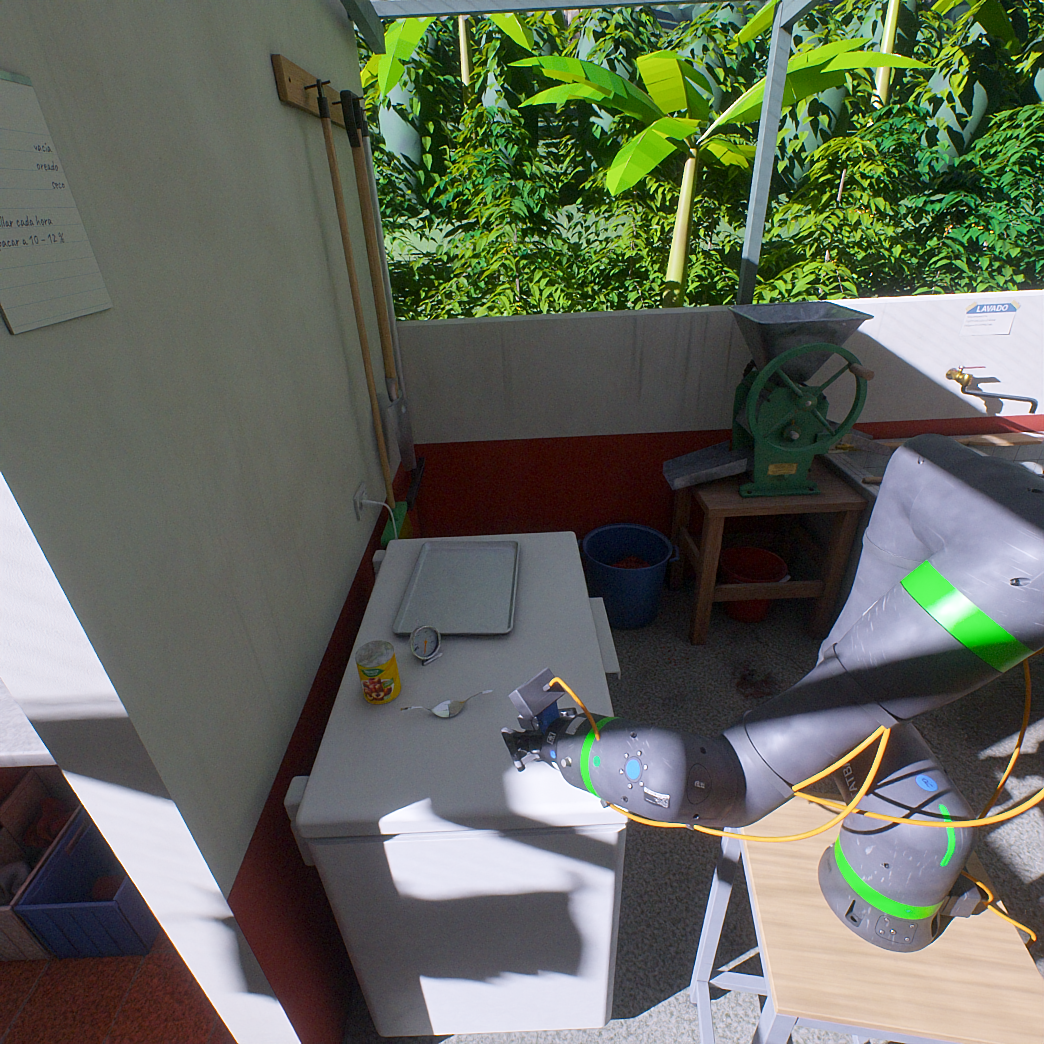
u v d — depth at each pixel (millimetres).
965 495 608
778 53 1930
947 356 2401
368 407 1895
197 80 916
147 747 721
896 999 750
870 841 759
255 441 1060
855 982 767
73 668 651
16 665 648
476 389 2431
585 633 1309
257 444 1068
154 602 748
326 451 1454
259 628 1041
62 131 629
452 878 1024
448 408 2468
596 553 2740
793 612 2669
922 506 656
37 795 1795
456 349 2348
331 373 1524
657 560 2685
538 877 1028
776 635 2537
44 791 1822
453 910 1075
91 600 639
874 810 752
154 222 786
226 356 967
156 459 766
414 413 2476
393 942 1127
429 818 942
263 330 1117
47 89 611
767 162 2081
